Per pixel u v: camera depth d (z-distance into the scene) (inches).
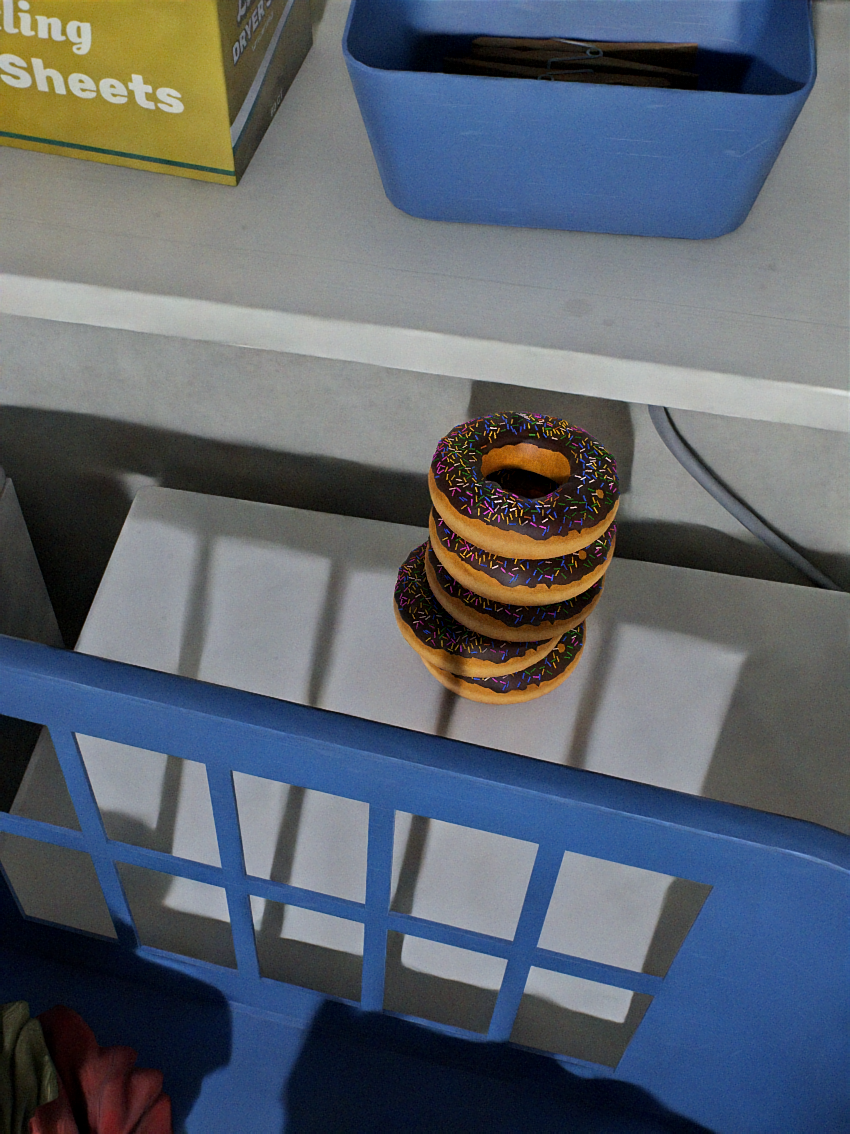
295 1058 32.01
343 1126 31.18
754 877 24.75
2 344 41.98
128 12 20.20
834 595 39.30
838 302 20.72
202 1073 31.82
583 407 39.61
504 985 29.18
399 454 42.41
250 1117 31.28
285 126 22.92
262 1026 32.42
